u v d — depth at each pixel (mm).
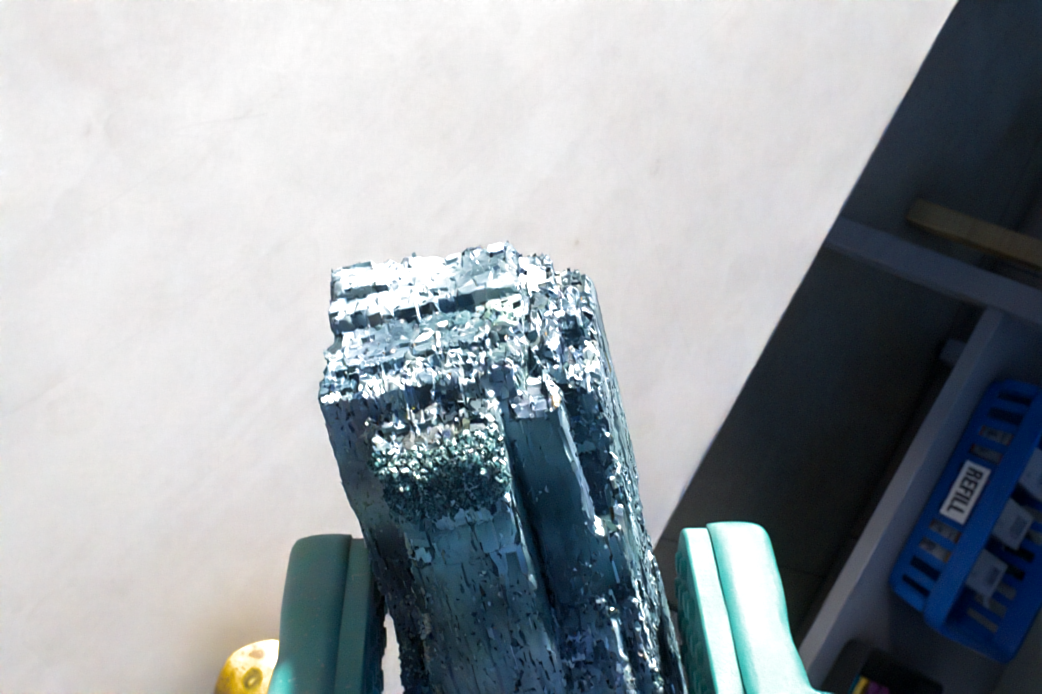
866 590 1794
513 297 195
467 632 188
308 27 468
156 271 462
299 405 516
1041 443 1954
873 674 1870
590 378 190
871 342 2198
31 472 457
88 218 441
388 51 491
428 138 514
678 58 581
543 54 535
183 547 504
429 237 529
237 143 466
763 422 2088
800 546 2258
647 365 631
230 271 480
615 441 197
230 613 528
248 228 479
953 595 1743
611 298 602
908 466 1785
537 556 191
